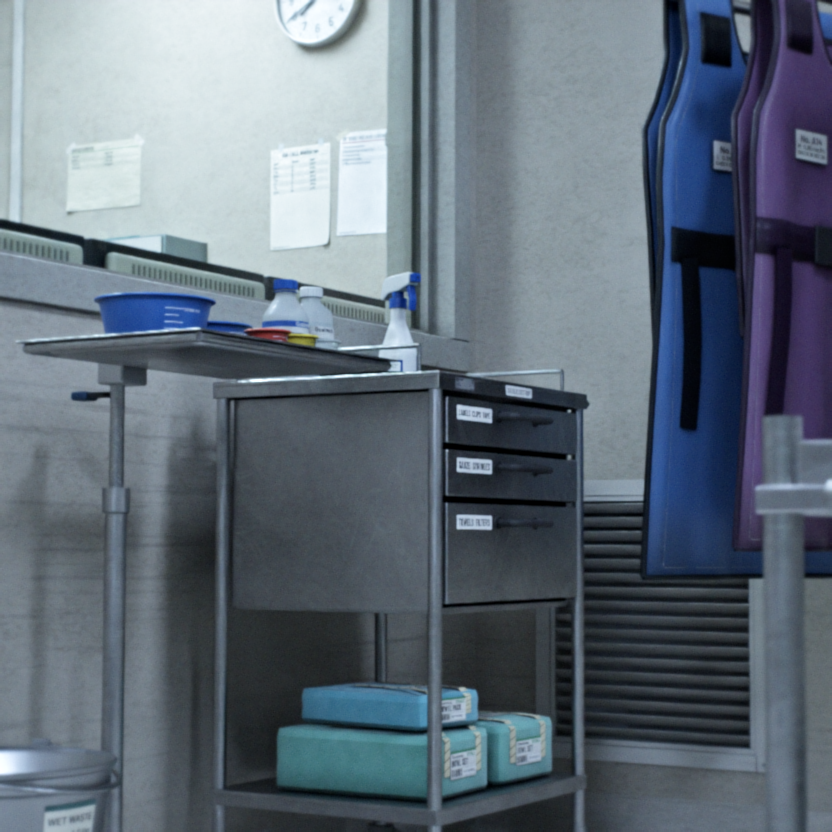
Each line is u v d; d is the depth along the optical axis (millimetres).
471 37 4031
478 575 2912
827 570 3364
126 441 2995
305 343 2699
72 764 2359
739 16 3726
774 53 3135
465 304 3943
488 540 2943
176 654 3086
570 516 3197
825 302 3220
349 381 2906
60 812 2143
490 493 2954
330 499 2940
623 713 4161
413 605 2846
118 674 2726
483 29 4041
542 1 3968
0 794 2103
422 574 2841
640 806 3728
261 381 2995
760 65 3188
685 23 3242
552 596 3128
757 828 3596
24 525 2786
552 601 3180
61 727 2841
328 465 2946
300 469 2974
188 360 2619
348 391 2906
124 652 2741
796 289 3170
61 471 2860
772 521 916
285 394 2970
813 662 3561
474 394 3158
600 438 3830
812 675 3560
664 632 3728
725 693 3653
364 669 3578
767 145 3112
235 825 3209
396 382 2860
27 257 2875
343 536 2922
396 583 2865
